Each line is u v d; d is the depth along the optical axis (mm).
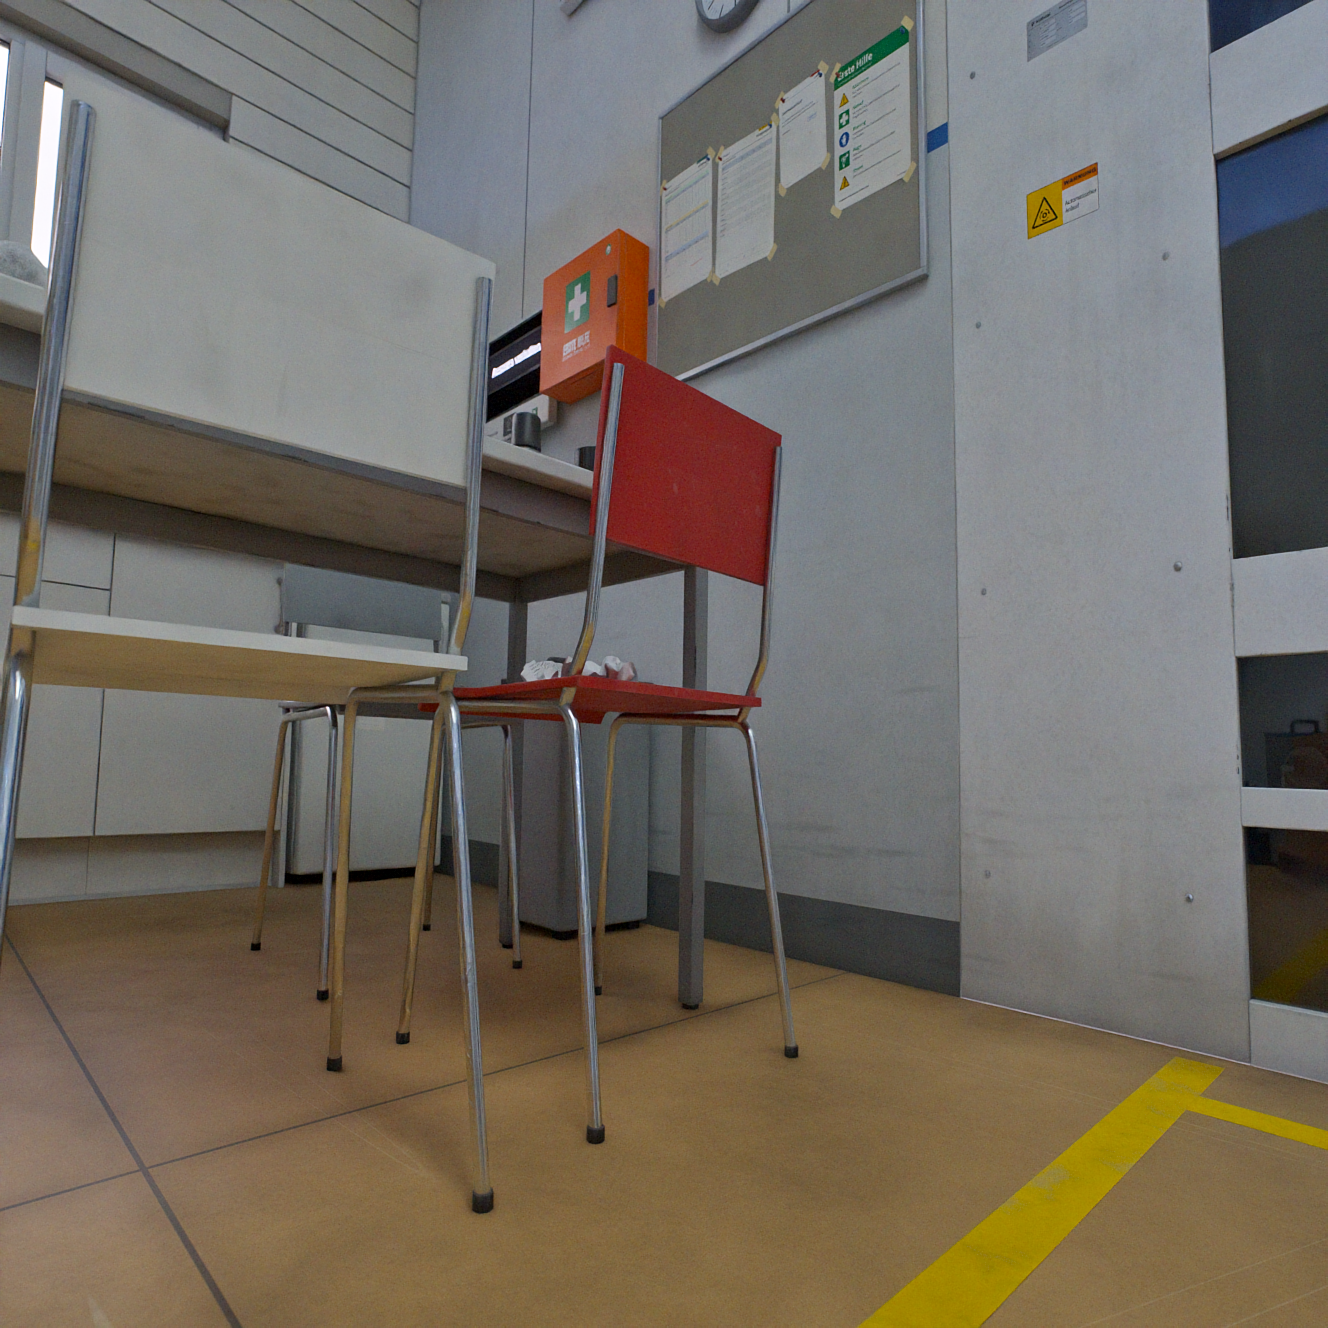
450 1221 819
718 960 1949
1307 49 1353
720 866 2171
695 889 1569
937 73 1856
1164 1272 764
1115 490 1525
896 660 1835
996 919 1633
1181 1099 1170
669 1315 689
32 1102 1055
